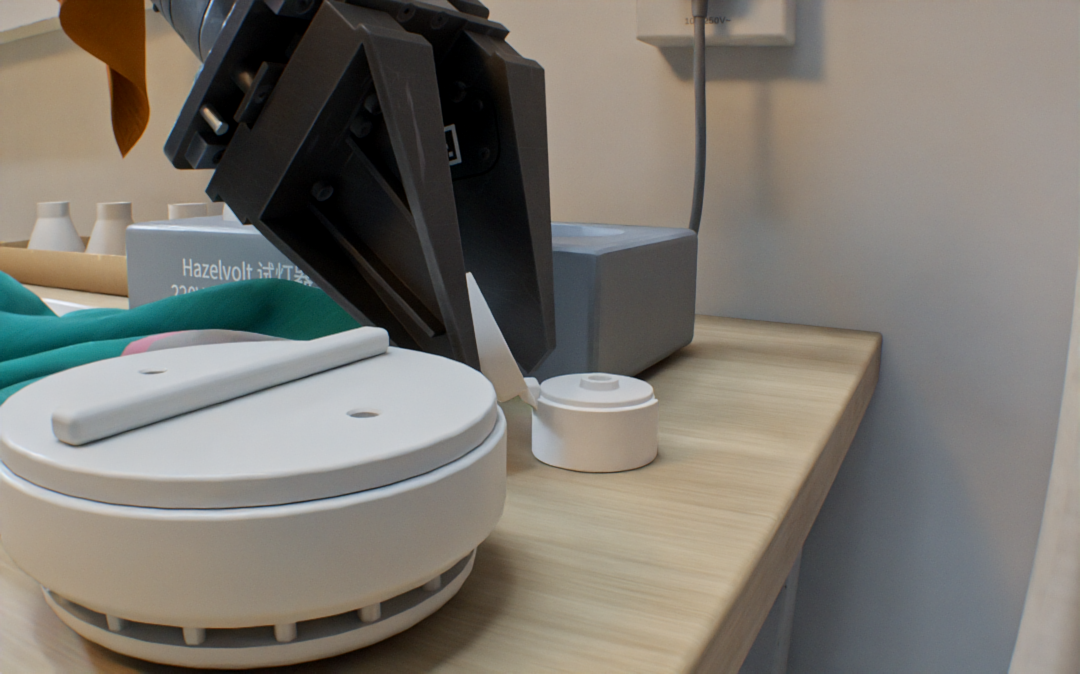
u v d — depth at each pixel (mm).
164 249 401
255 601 125
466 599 173
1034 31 407
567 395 252
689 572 186
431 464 143
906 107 446
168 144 239
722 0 450
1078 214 412
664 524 212
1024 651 156
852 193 468
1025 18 408
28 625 149
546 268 270
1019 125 419
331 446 138
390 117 213
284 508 125
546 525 211
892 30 442
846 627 506
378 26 214
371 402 164
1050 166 415
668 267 366
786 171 483
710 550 197
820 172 474
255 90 224
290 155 225
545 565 189
